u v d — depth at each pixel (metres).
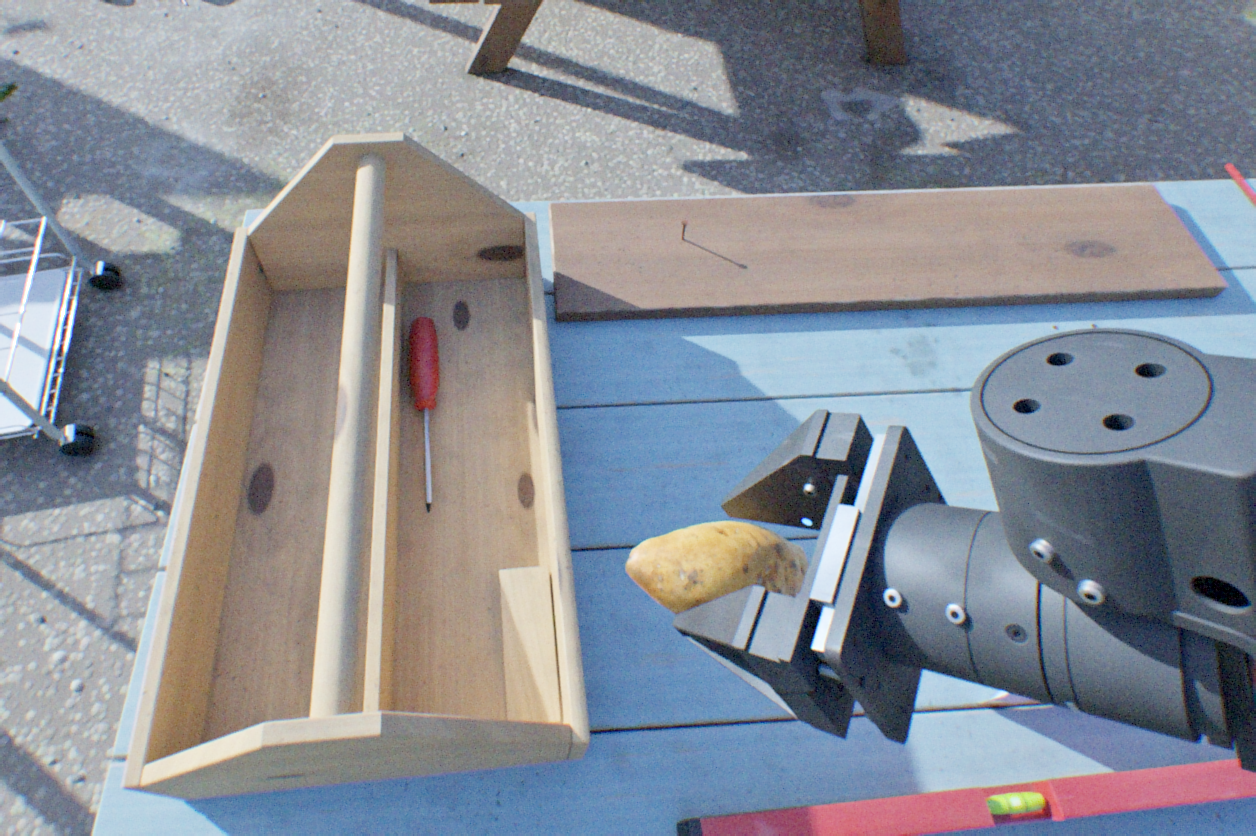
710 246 0.844
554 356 0.780
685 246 0.844
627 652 0.613
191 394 1.603
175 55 2.282
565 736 0.487
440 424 0.722
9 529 1.427
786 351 0.787
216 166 2.006
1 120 2.091
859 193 0.896
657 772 0.564
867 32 2.211
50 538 1.418
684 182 1.996
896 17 2.176
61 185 1.957
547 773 0.563
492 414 0.729
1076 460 0.198
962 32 2.408
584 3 2.474
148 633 0.617
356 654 0.436
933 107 2.190
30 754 1.213
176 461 1.513
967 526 0.278
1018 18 2.458
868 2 2.133
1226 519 0.183
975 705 0.595
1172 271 0.831
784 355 0.784
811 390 0.760
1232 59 2.343
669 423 0.736
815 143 2.092
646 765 0.567
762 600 0.296
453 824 0.544
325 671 0.424
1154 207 0.889
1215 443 0.185
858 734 0.581
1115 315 0.820
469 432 0.717
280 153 2.038
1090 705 0.243
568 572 0.552
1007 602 0.254
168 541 0.661
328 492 0.680
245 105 2.152
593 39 2.360
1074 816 0.509
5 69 2.231
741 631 0.290
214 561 0.609
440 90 2.204
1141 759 0.573
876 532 0.290
